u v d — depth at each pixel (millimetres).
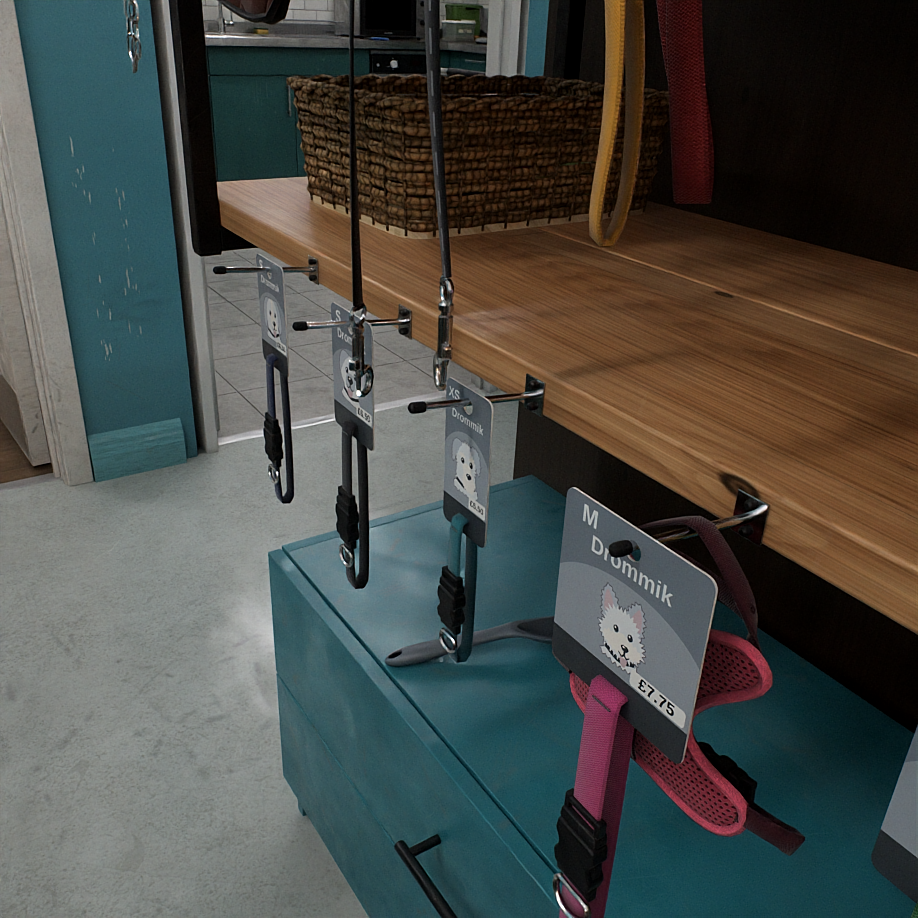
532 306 629
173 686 1565
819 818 773
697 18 332
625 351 553
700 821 403
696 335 587
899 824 323
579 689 469
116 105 1914
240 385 2800
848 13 836
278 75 4917
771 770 821
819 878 719
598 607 397
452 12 5623
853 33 837
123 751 1426
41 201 1894
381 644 959
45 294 1973
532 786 792
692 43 335
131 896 1197
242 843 1280
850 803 790
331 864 1255
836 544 372
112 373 2141
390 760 917
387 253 747
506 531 1179
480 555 1124
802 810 780
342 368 645
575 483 1351
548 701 891
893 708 962
